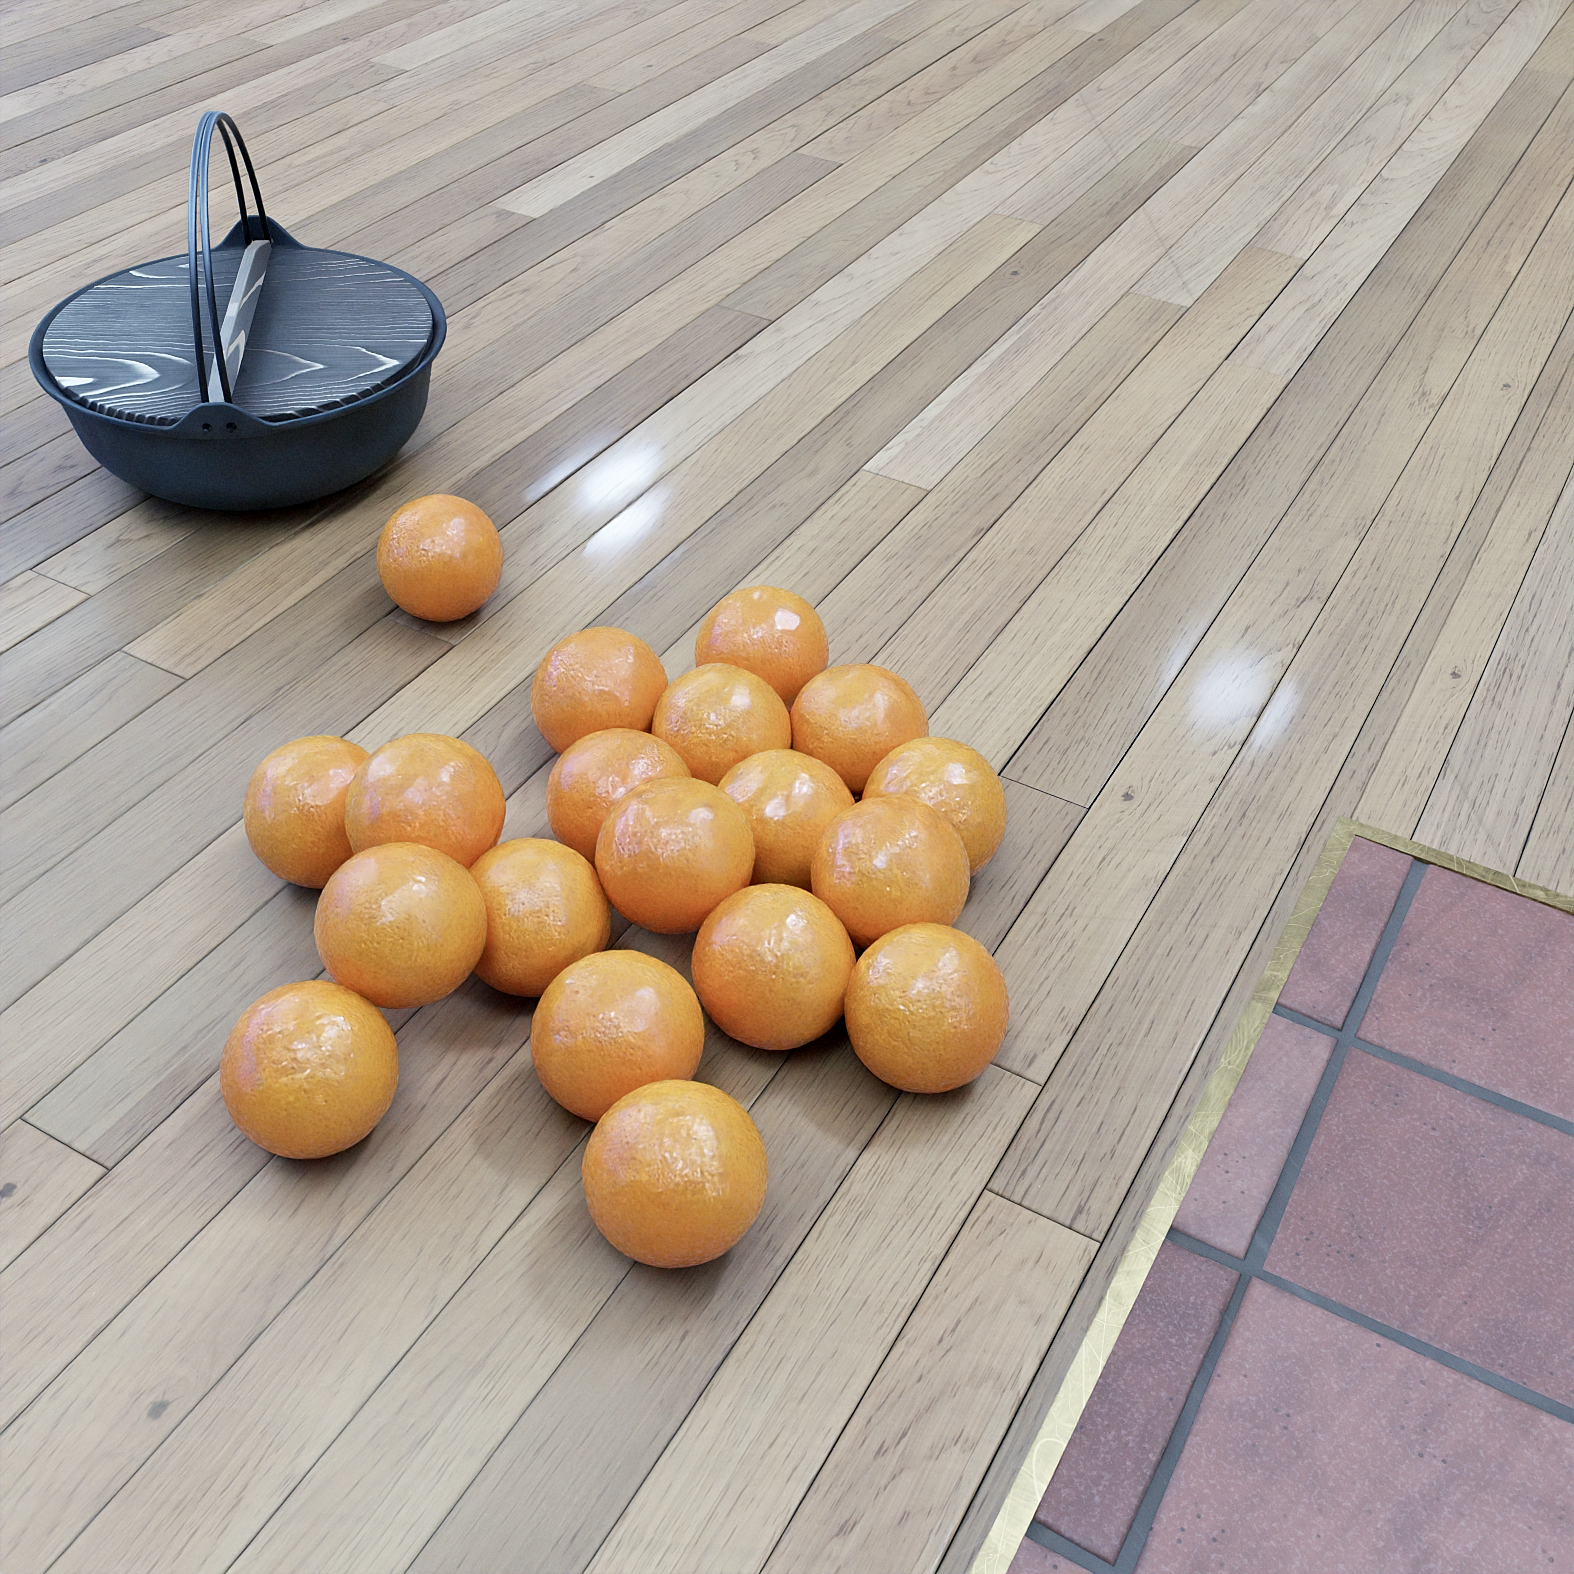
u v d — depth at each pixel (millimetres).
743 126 1799
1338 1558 670
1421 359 1446
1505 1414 719
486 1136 808
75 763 1000
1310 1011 886
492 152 1722
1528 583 1194
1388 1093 848
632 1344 729
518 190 1653
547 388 1358
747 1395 713
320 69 1886
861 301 1495
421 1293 744
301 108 1795
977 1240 774
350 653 1088
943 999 789
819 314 1473
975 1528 674
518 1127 813
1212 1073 852
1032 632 1130
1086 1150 814
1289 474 1297
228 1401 703
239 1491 675
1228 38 2070
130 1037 847
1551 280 1575
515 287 1494
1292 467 1305
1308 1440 707
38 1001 862
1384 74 1990
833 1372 722
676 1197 707
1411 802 1013
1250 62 2006
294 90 1836
